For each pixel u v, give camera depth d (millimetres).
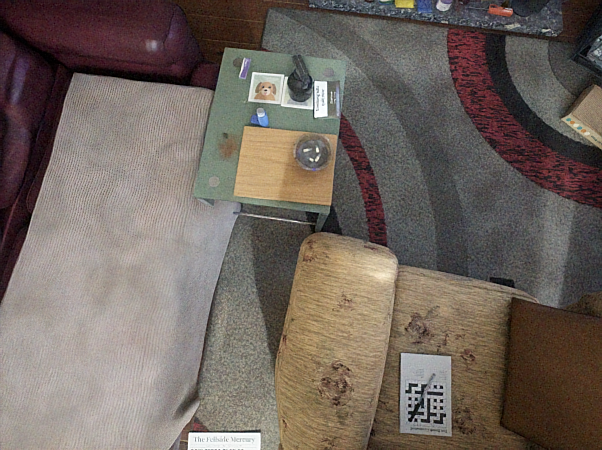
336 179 1467
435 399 883
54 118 1065
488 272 1379
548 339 786
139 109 1063
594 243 1405
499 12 1588
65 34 958
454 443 863
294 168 947
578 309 852
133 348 907
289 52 1607
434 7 1614
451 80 1575
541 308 845
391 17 1659
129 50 974
